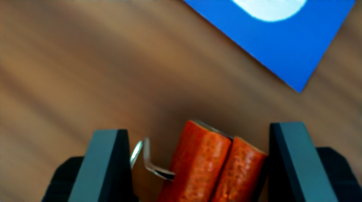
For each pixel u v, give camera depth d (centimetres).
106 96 14.3
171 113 14.2
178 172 11.0
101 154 11.3
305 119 13.9
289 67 13.4
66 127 14.3
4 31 14.4
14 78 14.4
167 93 14.2
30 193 14.4
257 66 14.0
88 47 14.3
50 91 14.4
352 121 13.8
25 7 14.4
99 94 14.3
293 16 13.4
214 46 14.1
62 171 11.8
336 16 13.3
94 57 14.3
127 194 12.4
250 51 13.4
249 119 14.0
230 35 13.5
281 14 13.4
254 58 14.0
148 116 14.2
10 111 14.4
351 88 13.8
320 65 13.9
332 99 13.9
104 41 14.3
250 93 14.0
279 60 13.4
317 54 13.3
